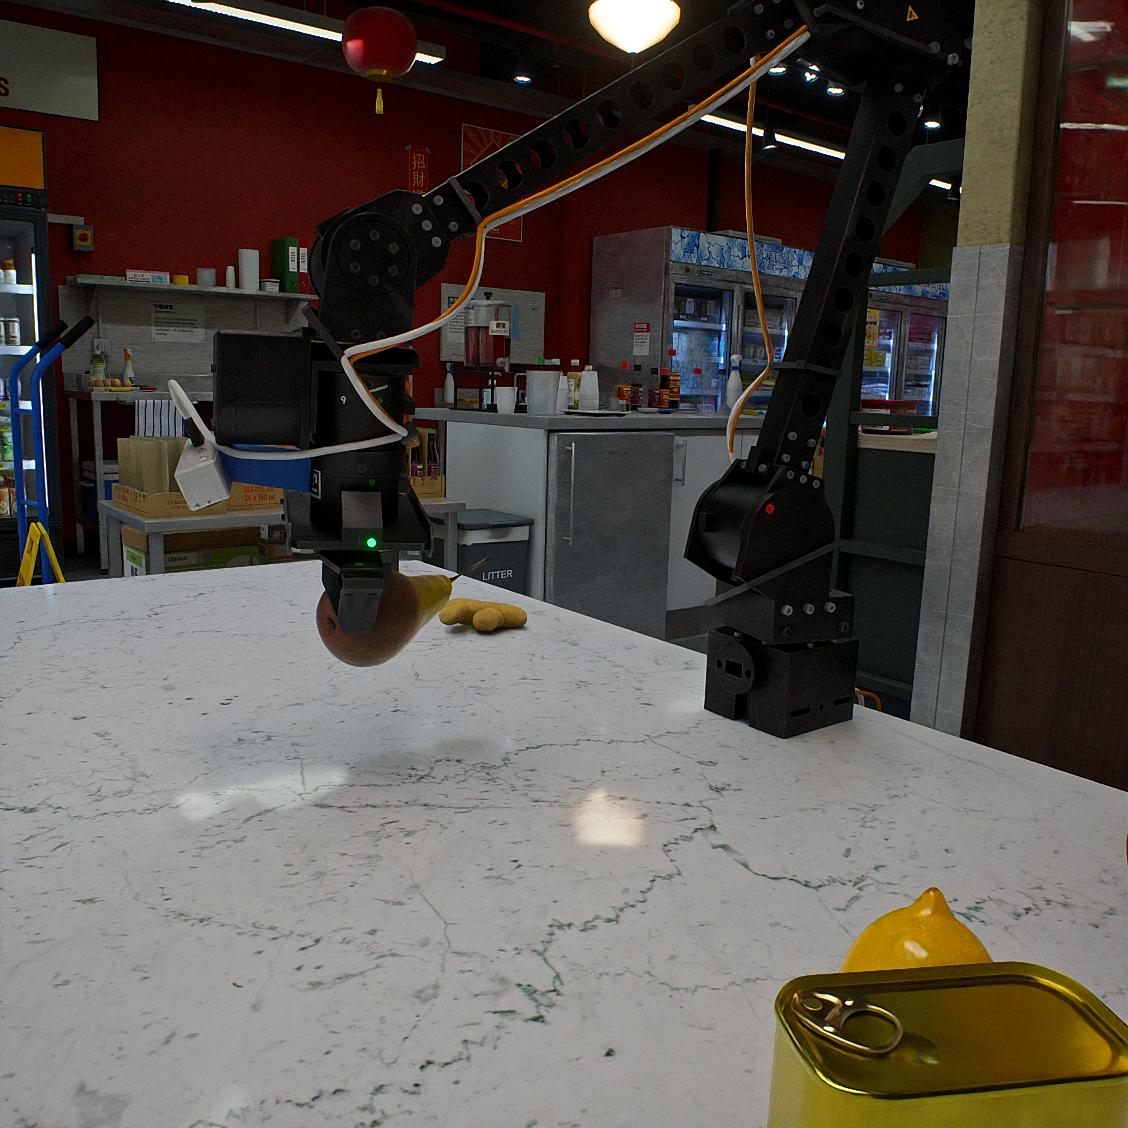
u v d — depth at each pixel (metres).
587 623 1.078
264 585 1.212
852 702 0.770
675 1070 0.368
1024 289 1.351
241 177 5.515
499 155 0.610
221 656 0.900
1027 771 0.681
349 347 0.602
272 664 0.880
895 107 0.705
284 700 0.783
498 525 3.162
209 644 0.939
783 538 0.704
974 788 0.642
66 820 0.559
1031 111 1.309
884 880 0.518
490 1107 0.346
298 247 5.545
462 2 5.803
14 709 0.740
